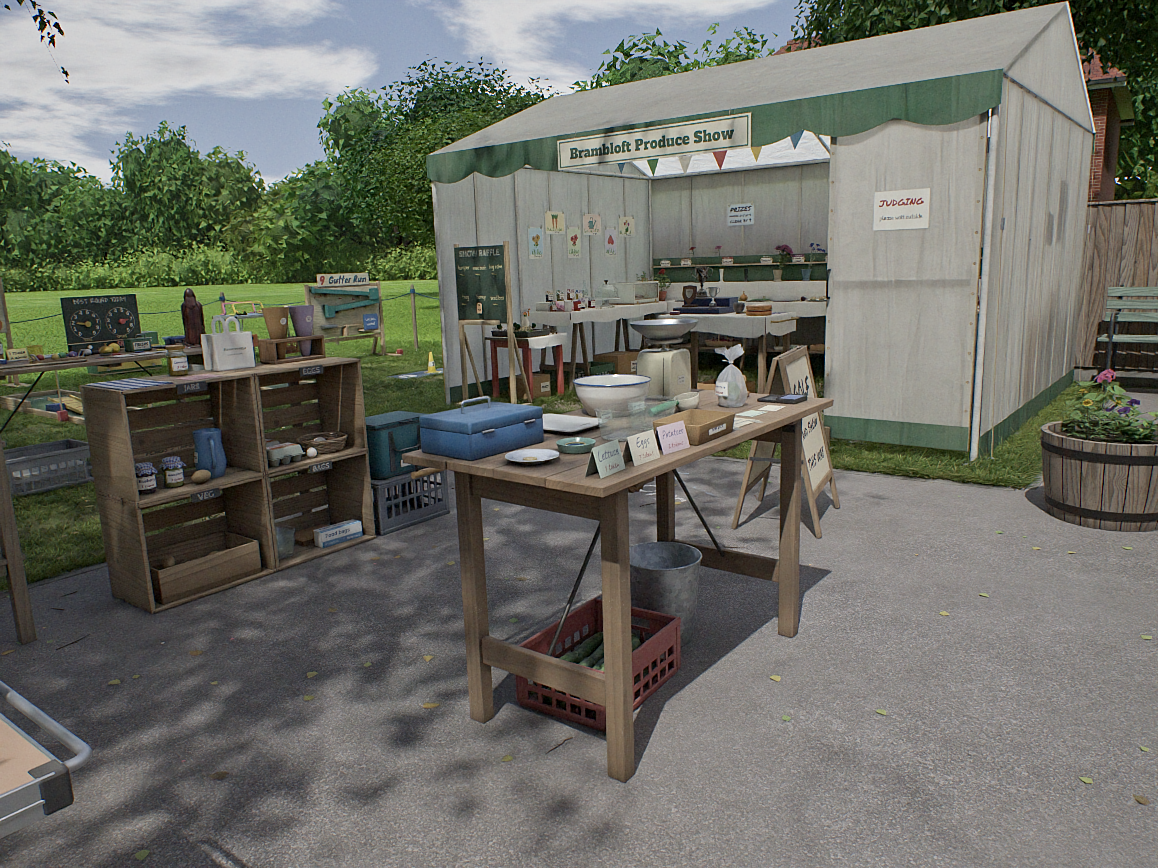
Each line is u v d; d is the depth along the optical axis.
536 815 1.844
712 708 2.258
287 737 2.187
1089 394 3.753
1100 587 2.961
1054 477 3.675
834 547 3.461
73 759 0.927
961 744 2.052
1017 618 2.738
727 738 2.114
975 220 4.470
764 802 1.861
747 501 4.153
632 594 2.604
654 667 2.400
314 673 2.525
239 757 2.104
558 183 8.139
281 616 2.959
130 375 10.415
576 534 3.741
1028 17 5.272
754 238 8.699
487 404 2.160
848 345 5.012
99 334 5.371
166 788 1.985
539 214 7.961
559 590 3.108
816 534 3.573
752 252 8.739
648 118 5.650
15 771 0.842
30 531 4.062
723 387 2.485
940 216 4.571
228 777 2.021
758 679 2.404
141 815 1.888
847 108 4.742
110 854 1.763
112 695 2.437
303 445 3.582
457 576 3.284
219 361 3.314
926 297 4.694
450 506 4.245
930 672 2.408
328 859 1.728
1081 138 6.314
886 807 1.829
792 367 3.643
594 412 2.418
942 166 4.520
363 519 3.782
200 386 3.059
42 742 2.200
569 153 5.940
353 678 2.492
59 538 3.937
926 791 1.878
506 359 7.805
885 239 4.771
